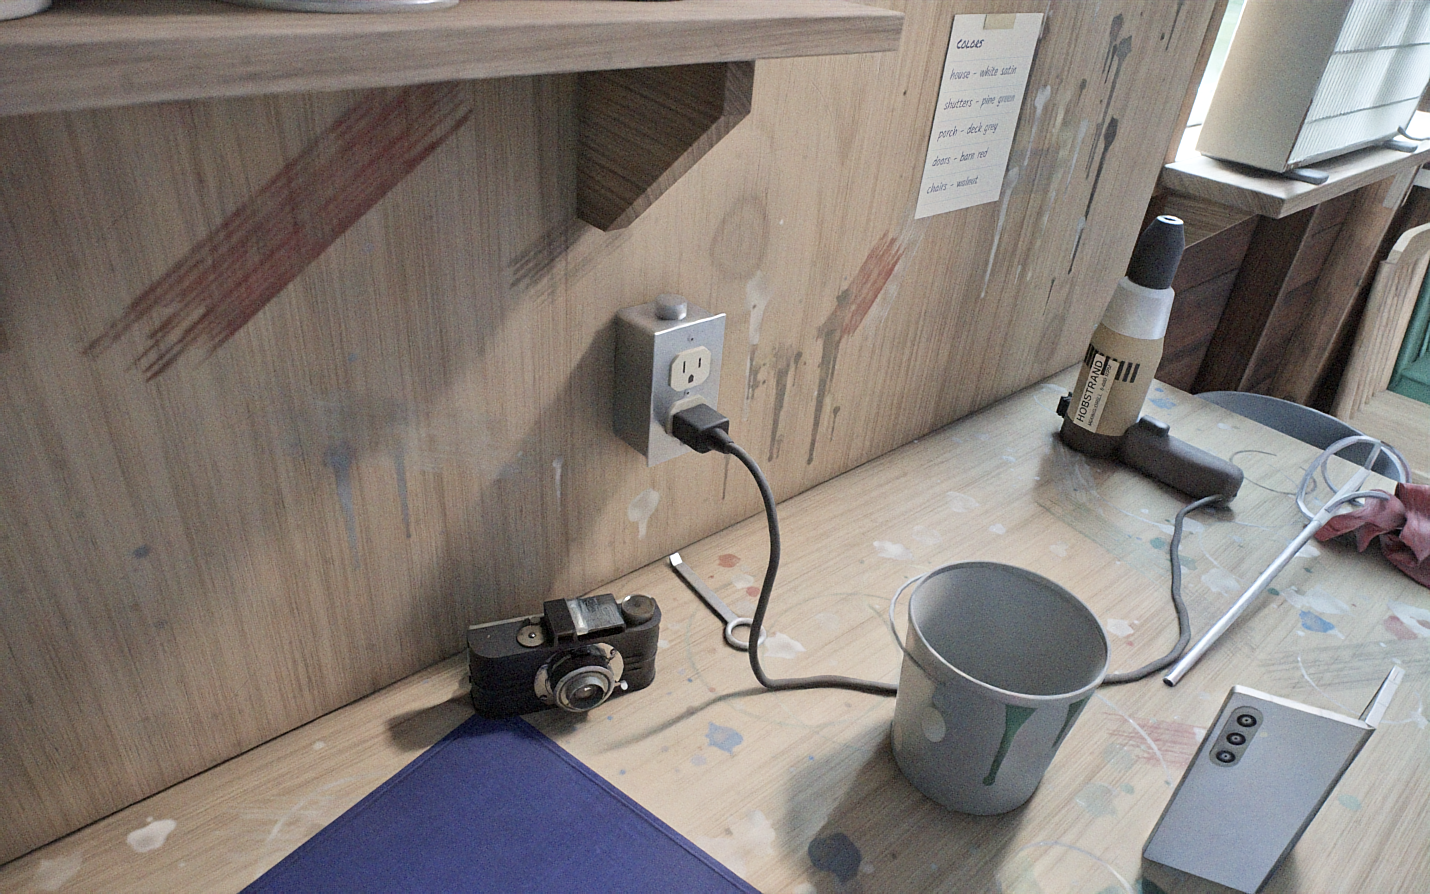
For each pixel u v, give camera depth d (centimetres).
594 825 55.9
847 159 70.9
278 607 55.2
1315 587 82.1
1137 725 66.4
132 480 46.0
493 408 59.2
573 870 53.3
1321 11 99.4
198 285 43.8
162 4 31.0
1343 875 56.9
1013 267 96.1
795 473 86.3
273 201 44.4
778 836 56.5
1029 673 63.3
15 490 42.6
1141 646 73.7
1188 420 108.0
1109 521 88.7
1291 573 83.6
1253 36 105.1
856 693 67.2
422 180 49.0
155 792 55.4
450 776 58.2
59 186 38.3
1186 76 102.6
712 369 64.2
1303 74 102.4
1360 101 115.2
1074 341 115.2
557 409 62.9
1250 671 72.1
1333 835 59.4
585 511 69.5
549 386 61.5
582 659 61.4
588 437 66.1
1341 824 60.2
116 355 42.8
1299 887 56.0
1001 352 103.1
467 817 55.7
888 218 77.8
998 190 87.0
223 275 44.4
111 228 40.3
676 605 74.0
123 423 44.4
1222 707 50.0
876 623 73.9
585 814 56.6
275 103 42.4
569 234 57.0
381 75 30.5
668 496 75.3
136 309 42.5
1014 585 61.9
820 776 60.7
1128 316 91.1
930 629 63.1
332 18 30.8
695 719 64.0
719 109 44.1
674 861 54.3
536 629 61.4
